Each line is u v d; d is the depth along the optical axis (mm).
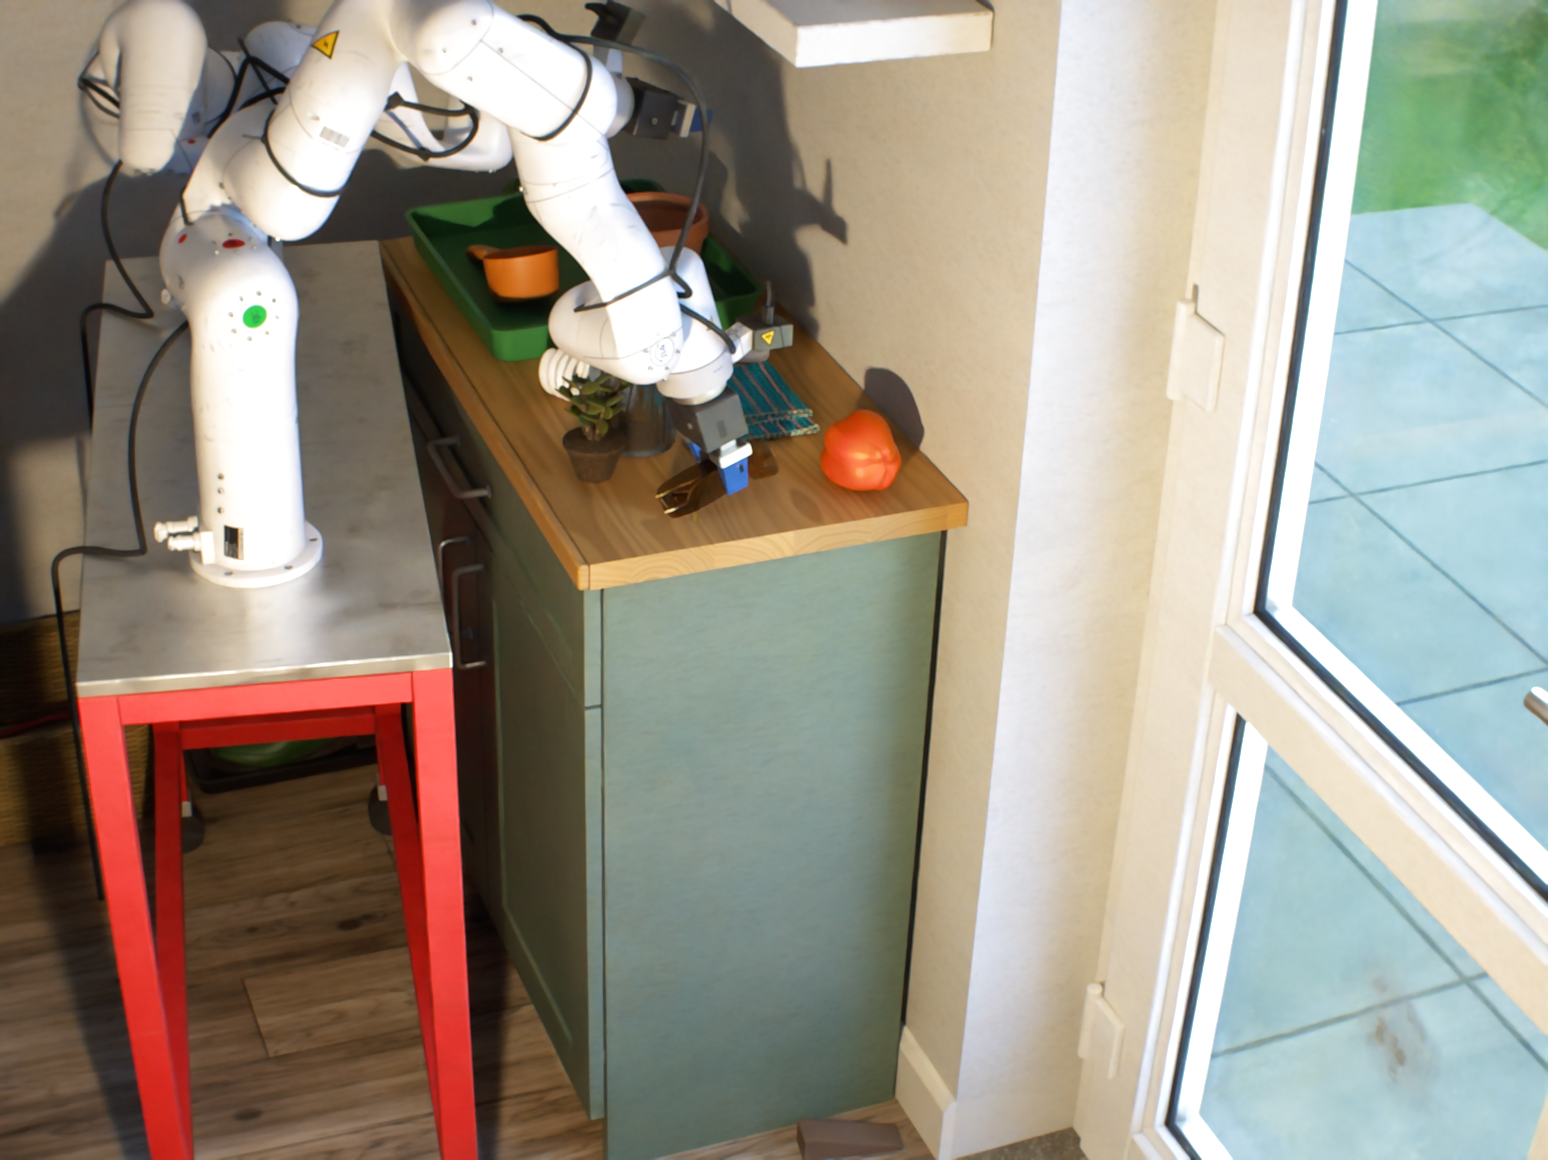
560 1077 2917
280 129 2049
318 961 3084
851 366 2704
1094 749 2568
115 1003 2990
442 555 2800
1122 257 2268
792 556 2447
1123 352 2323
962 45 2230
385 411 2514
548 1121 2849
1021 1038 2754
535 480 2479
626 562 2351
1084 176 2207
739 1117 2820
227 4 3134
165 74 2232
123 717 2086
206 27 3139
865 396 2668
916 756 2641
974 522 2469
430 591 2209
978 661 2516
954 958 2705
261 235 2189
